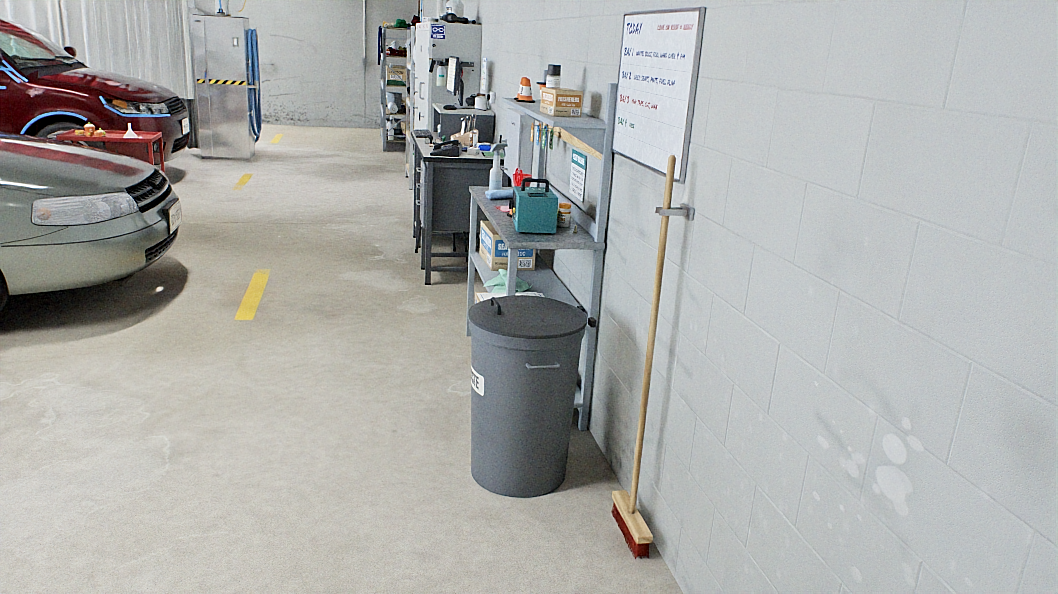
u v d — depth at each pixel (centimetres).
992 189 132.2
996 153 131.3
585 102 372.7
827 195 179.1
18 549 262.7
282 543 274.1
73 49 917.1
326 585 254.8
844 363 173.1
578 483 323.4
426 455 337.6
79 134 613.0
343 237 685.9
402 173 1021.1
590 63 364.5
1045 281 122.0
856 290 168.7
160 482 305.7
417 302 530.6
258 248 635.5
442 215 559.5
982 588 134.8
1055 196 120.2
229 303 506.2
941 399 144.1
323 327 475.5
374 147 1237.5
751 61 213.9
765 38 206.4
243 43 999.9
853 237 169.7
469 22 697.7
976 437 135.9
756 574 212.5
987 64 133.2
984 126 133.8
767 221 205.7
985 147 133.6
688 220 255.4
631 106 304.7
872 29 163.0
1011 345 128.5
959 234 139.7
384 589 254.6
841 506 174.4
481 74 696.8
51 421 346.2
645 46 289.4
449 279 585.6
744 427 218.7
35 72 762.6
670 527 271.9
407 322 492.5
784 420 197.9
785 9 196.6
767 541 206.4
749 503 216.1
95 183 452.6
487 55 662.7
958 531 140.2
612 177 333.2
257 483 309.1
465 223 564.5
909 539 152.8
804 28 188.2
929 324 147.1
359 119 1471.4
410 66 885.3
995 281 131.7
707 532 242.7
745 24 217.0
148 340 440.0
